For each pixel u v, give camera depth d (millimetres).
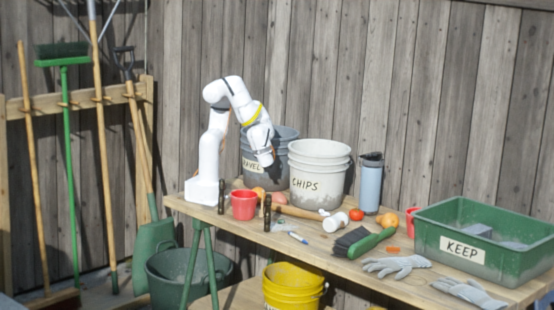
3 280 3832
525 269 2654
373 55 3340
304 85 3616
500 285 2667
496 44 2969
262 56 3754
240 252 4091
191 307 3474
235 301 3552
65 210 4161
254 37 3768
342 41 3435
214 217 3138
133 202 4488
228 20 3861
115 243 4460
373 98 3378
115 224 4429
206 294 3761
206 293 3758
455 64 3097
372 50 3338
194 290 3726
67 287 4260
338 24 3431
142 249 4079
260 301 3566
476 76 3049
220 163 4074
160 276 4032
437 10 3108
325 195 3237
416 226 2850
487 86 3023
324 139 3593
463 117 3114
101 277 4405
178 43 4123
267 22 3703
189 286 3390
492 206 2976
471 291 2558
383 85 3333
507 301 2559
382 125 3372
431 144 3231
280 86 3714
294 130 3534
